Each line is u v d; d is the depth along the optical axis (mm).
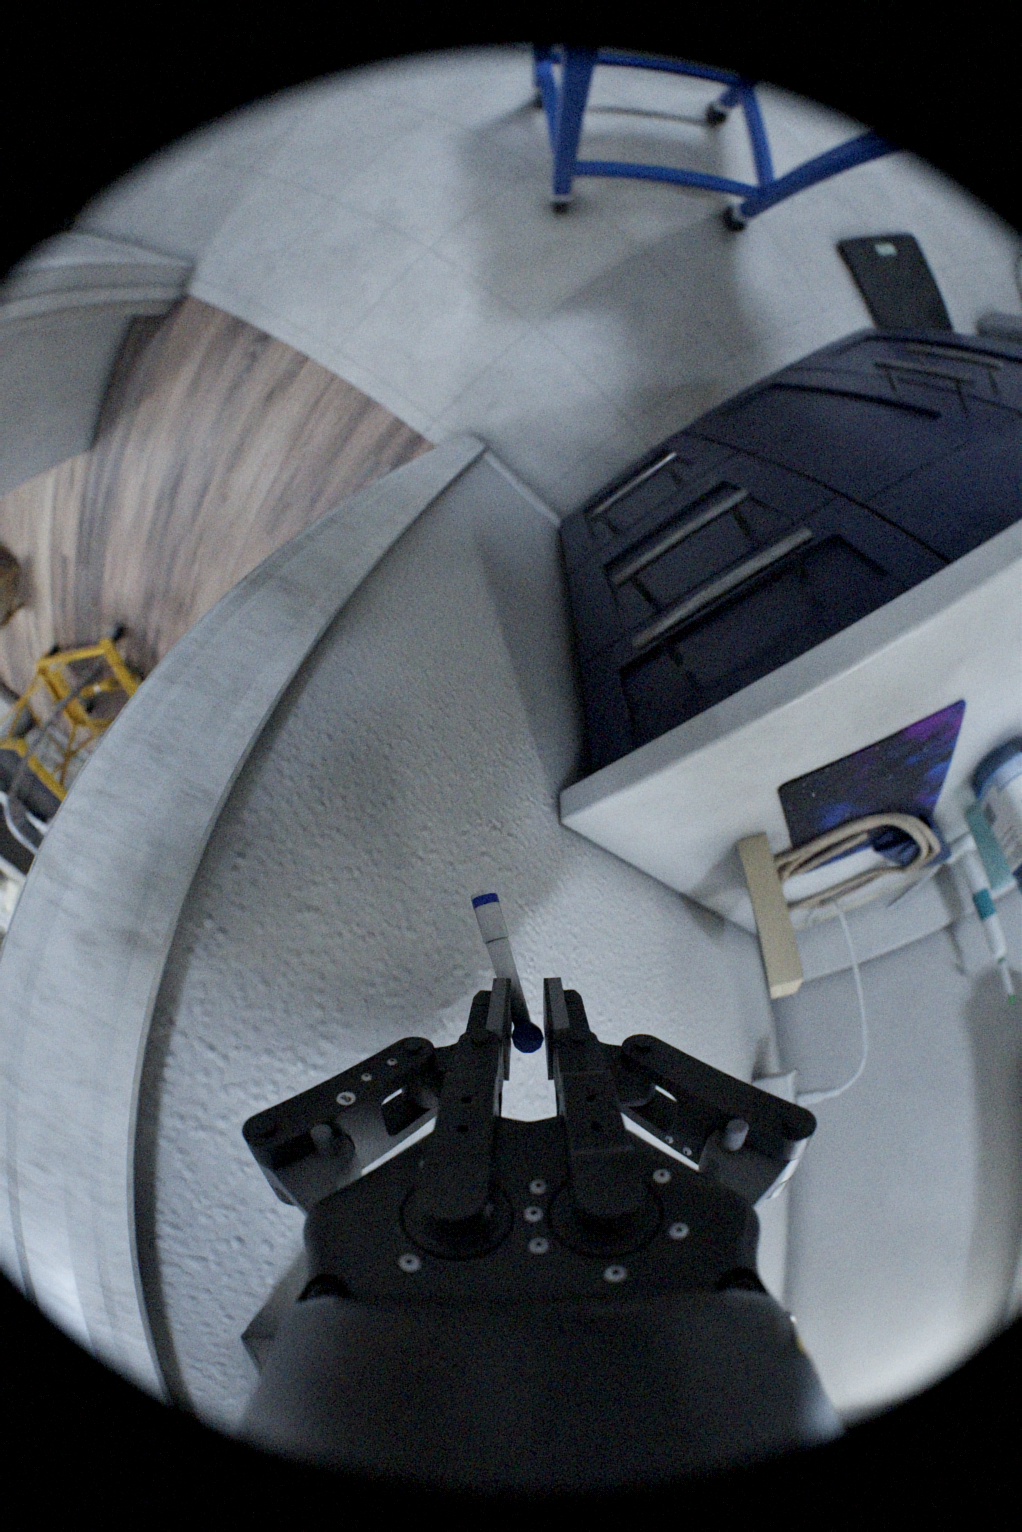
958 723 197
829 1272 172
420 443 703
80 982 57
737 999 426
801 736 222
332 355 501
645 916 340
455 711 271
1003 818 202
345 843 170
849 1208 238
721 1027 363
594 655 421
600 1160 51
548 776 322
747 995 459
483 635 346
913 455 191
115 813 87
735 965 465
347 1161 56
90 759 91
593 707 378
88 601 829
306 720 180
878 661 172
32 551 572
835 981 477
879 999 408
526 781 297
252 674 148
